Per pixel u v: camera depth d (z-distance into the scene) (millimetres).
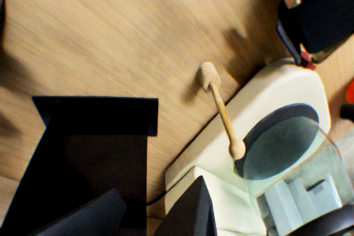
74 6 113
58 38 125
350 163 2588
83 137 167
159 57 158
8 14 102
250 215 274
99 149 164
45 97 155
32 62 131
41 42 123
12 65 128
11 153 196
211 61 171
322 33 115
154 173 291
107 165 155
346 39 122
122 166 159
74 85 158
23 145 192
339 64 191
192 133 241
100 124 183
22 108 159
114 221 68
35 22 112
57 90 156
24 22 109
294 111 183
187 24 141
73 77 152
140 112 195
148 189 323
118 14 125
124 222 130
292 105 176
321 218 132
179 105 204
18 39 116
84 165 150
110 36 135
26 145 193
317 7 100
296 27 119
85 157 155
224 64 175
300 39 130
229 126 123
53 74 144
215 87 154
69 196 130
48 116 170
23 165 216
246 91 184
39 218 114
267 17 145
